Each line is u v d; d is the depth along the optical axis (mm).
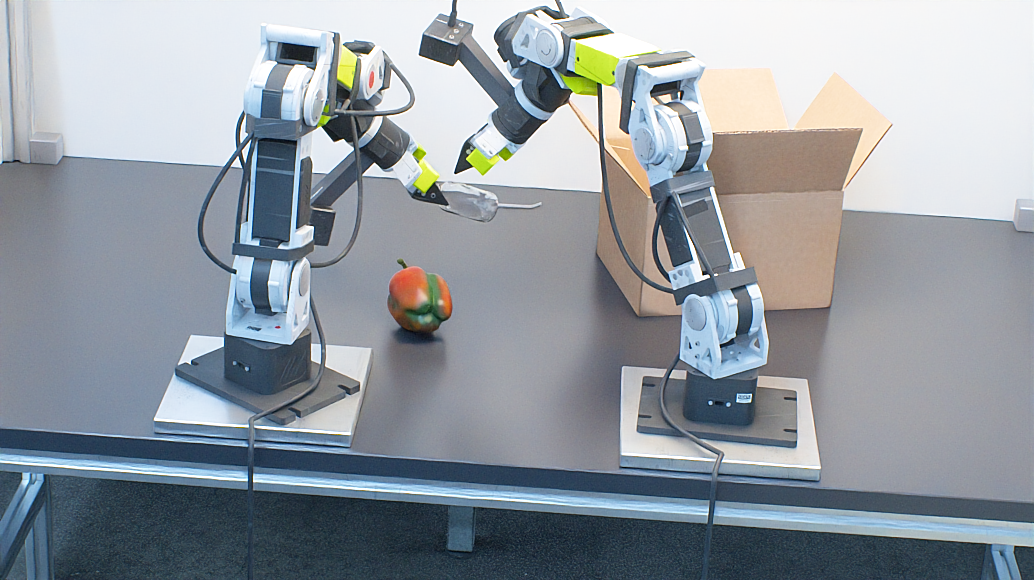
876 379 2651
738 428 2457
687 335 2459
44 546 3406
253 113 2402
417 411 2513
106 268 2833
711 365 2437
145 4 3092
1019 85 3068
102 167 3157
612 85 2497
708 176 2474
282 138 2394
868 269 2960
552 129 3133
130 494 3769
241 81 3130
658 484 2407
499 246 2966
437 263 2903
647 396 2518
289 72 2402
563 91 2624
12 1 3069
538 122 2655
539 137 3139
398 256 2918
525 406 2538
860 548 3731
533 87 2618
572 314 2778
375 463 2417
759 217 2762
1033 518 2399
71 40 3120
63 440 2427
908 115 3095
